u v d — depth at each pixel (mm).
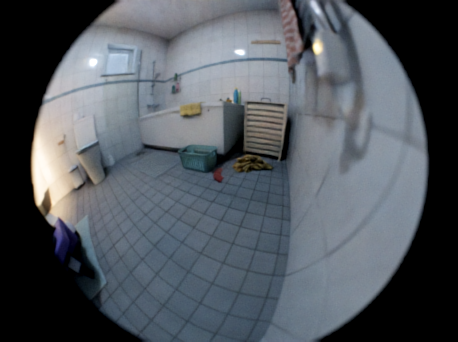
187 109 958
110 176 759
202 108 919
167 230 417
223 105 847
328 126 239
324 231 165
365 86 52
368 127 71
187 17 571
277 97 1190
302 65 396
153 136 1364
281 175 871
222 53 1106
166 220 470
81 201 309
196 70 1360
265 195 668
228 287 212
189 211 547
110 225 312
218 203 614
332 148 217
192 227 459
